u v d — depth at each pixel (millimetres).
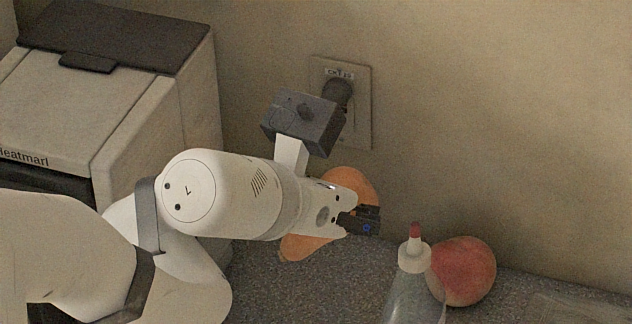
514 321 1589
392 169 1633
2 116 1374
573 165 1534
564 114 1498
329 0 1521
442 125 1567
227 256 1654
